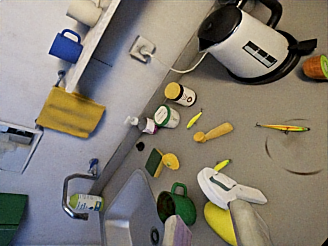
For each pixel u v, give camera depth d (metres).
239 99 0.533
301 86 0.423
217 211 0.408
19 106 0.710
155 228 0.751
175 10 0.699
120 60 0.732
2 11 0.566
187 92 0.653
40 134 0.772
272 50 0.431
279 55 0.439
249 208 0.098
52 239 1.116
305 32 0.461
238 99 0.535
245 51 0.427
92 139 0.868
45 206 0.983
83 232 1.167
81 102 0.696
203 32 0.472
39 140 0.798
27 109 0.723
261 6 0.597
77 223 1.114
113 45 0.699
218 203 0.315
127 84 0.786
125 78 0.772
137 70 0.769
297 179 0.371
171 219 0.125
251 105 0.497
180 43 0.765
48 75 0.686
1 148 0.752
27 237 1.050
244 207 0.099
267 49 0.427
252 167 0.440
